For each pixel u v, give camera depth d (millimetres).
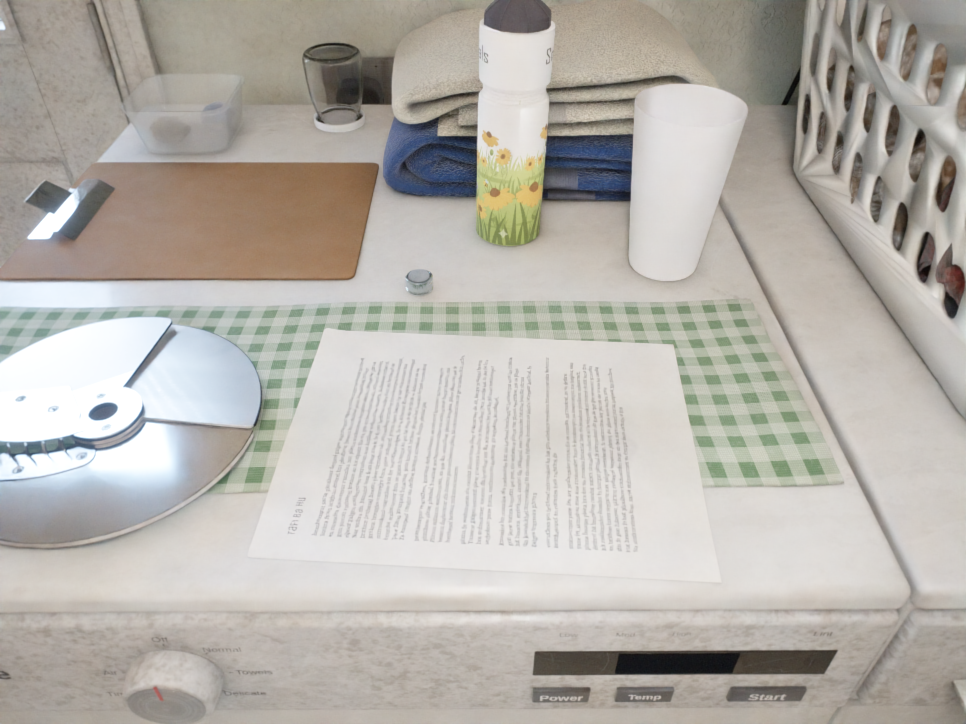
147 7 994
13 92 1066
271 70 1048
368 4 994
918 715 537
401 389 560
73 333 568
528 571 443
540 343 602
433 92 714
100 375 536
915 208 572
